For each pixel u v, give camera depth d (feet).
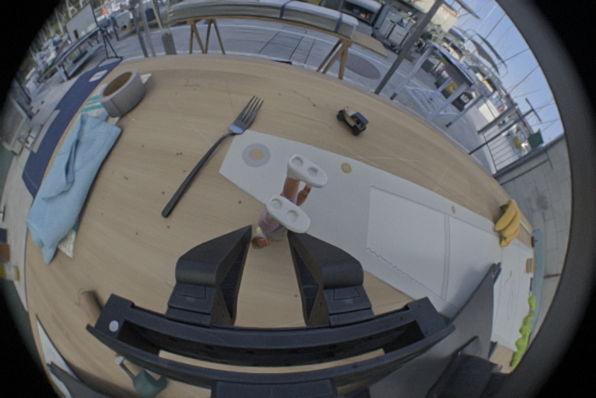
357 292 0.225
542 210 2.716
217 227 0.623
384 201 0.804
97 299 0.370
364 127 0.870
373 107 1.030
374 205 0.785
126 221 0.533
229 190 0.675
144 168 0.618
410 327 0.183
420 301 0.206
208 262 0.217
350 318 0.188
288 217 0.236
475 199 1.053
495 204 1.181
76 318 0.258
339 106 0.954
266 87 0.894
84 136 0.451
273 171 0.735
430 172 0.965
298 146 0.796
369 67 6.151
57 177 0.314
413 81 6.999
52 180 0.305
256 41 5.317
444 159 1.066
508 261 1.018
